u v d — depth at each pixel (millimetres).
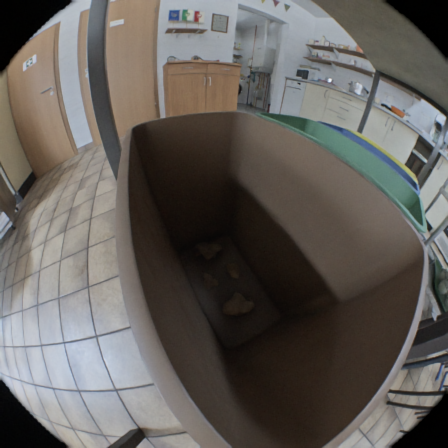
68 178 903
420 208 115
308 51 1384
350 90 1208
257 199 297
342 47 820
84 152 1280
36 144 706
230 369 128
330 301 185
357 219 134
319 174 162
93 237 567
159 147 217
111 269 489
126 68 873
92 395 151
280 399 50
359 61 865
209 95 1413
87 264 481
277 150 208
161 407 209
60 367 161
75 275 435
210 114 216
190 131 223
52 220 593
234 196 372
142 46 736
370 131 1203
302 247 227
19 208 615
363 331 65
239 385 84
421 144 783
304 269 235
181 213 343
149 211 143
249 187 307
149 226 111
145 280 50
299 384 57
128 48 671
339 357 59
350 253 152
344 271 164
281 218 253
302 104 1892
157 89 1299
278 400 50
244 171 303
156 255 95
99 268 481
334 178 146
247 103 3570
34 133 596
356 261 145
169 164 248
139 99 1273
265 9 620
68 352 226
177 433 145
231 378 96
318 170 162
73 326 303
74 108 846
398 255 92
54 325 266
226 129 250
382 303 73
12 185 482
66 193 766
